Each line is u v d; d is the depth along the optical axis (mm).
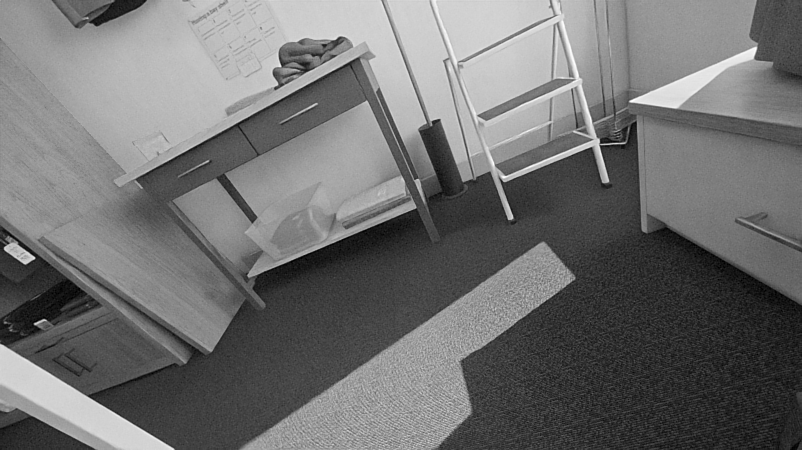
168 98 1681
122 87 1650
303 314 1478
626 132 1574
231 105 1616
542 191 1459
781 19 585
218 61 1592
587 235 1094
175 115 1726
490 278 1127
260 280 2059
